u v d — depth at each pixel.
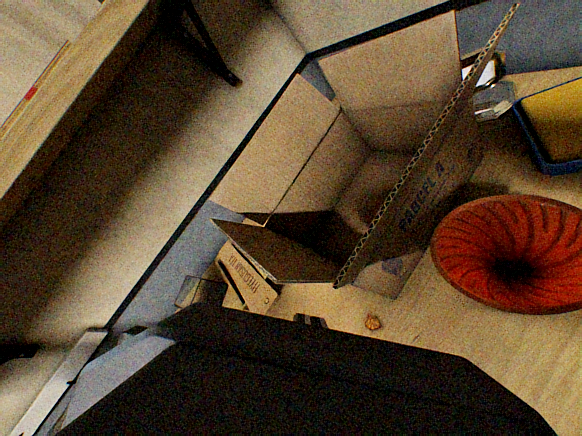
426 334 0.269
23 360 0.510
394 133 0.367
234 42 0.488
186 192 0.556
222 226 0.282
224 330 0.060
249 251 0.221
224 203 0.339
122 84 0.420
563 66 0.319
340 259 0.386
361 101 0.337
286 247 0.281
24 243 0.434
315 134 0.371
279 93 0.583
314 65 0.603
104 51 0.259
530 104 0.283
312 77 0.614
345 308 0.346
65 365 0.548
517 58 0.340
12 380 0.514
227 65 0.498
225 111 0.532
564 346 0.204
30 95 0.289
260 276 0.462
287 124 0.352
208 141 0.537
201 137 0.526
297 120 0.356
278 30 0.525
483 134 0.338
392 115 0.329
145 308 0.617
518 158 0.295
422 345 0.267
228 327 0.062
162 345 0.054
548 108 0.268
